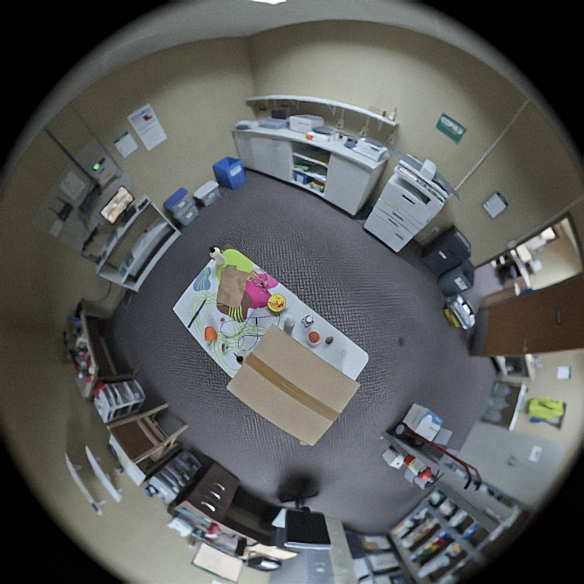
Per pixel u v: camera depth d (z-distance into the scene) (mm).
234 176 1890
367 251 1818
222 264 942
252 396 552
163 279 1740
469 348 1484
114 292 1501
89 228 702
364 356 826
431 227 1544
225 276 904
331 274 1737
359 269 1756
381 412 1362
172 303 1657
